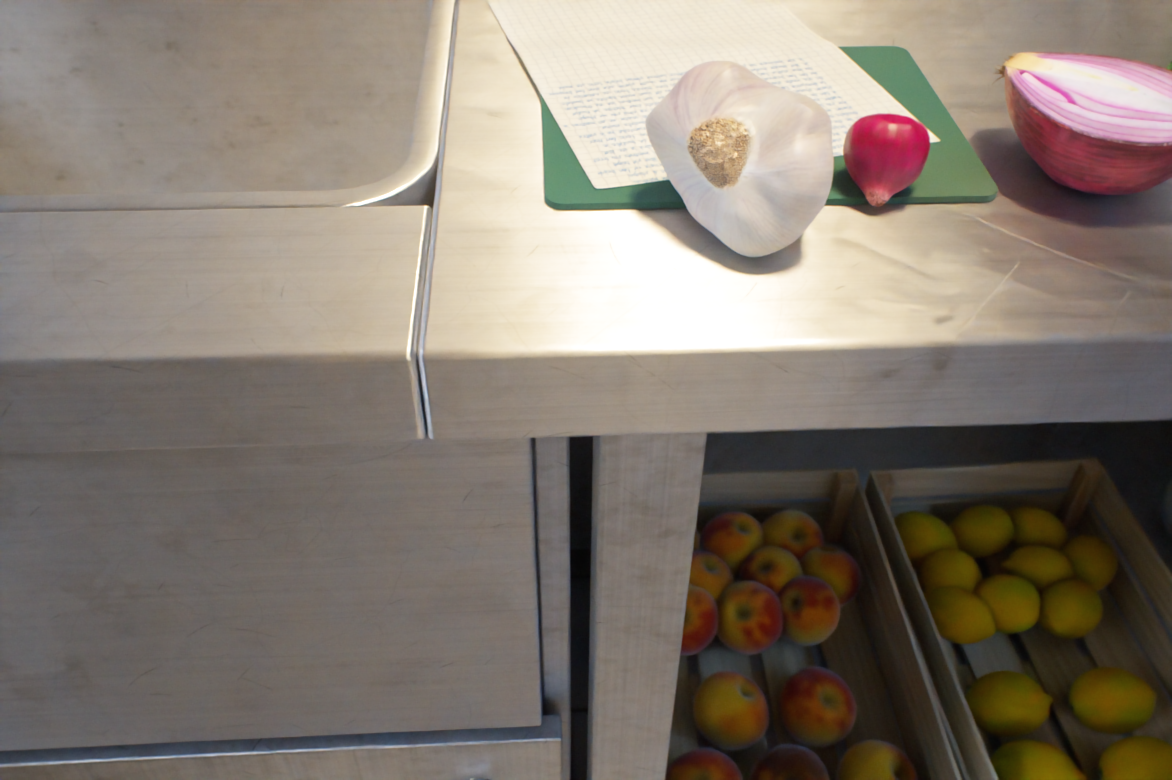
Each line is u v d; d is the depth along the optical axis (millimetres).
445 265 360
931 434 1279
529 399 340
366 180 856
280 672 482
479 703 509
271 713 505
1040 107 378
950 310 344
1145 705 939
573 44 491
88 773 523
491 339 330
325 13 764
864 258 366
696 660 1034
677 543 418
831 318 340
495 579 443
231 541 418
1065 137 369
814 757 890
